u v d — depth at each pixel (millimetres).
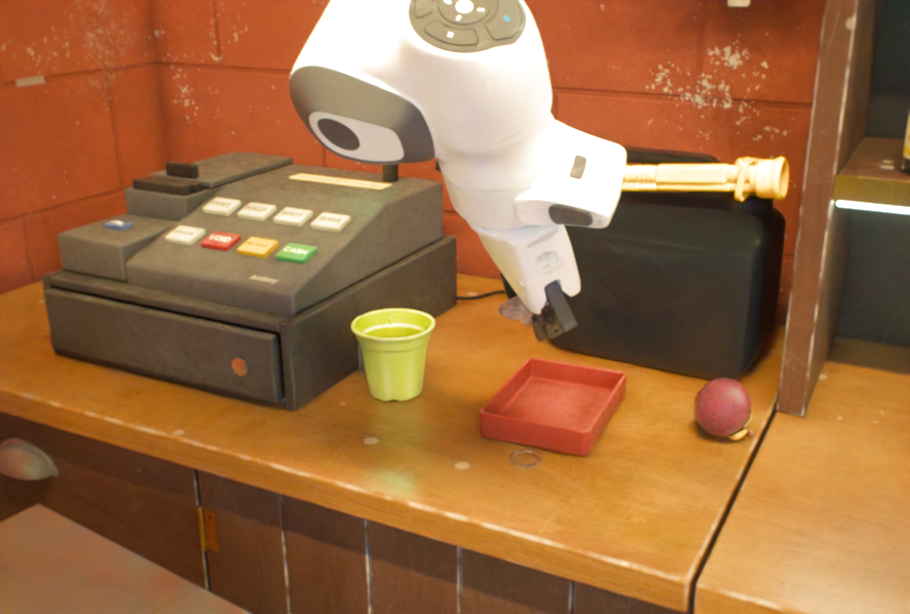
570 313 784
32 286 1474
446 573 937
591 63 1336
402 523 908
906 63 1147
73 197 1570
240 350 1062
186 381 1136
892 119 1173
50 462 1171
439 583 945
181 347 1103
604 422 1024
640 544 834
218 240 1158
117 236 1182
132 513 1132
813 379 1093
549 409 1070
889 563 808
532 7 1349
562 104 1374
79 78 1544
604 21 1310
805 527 858
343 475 943
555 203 676
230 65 1619
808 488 921
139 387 1133
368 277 1193
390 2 647
